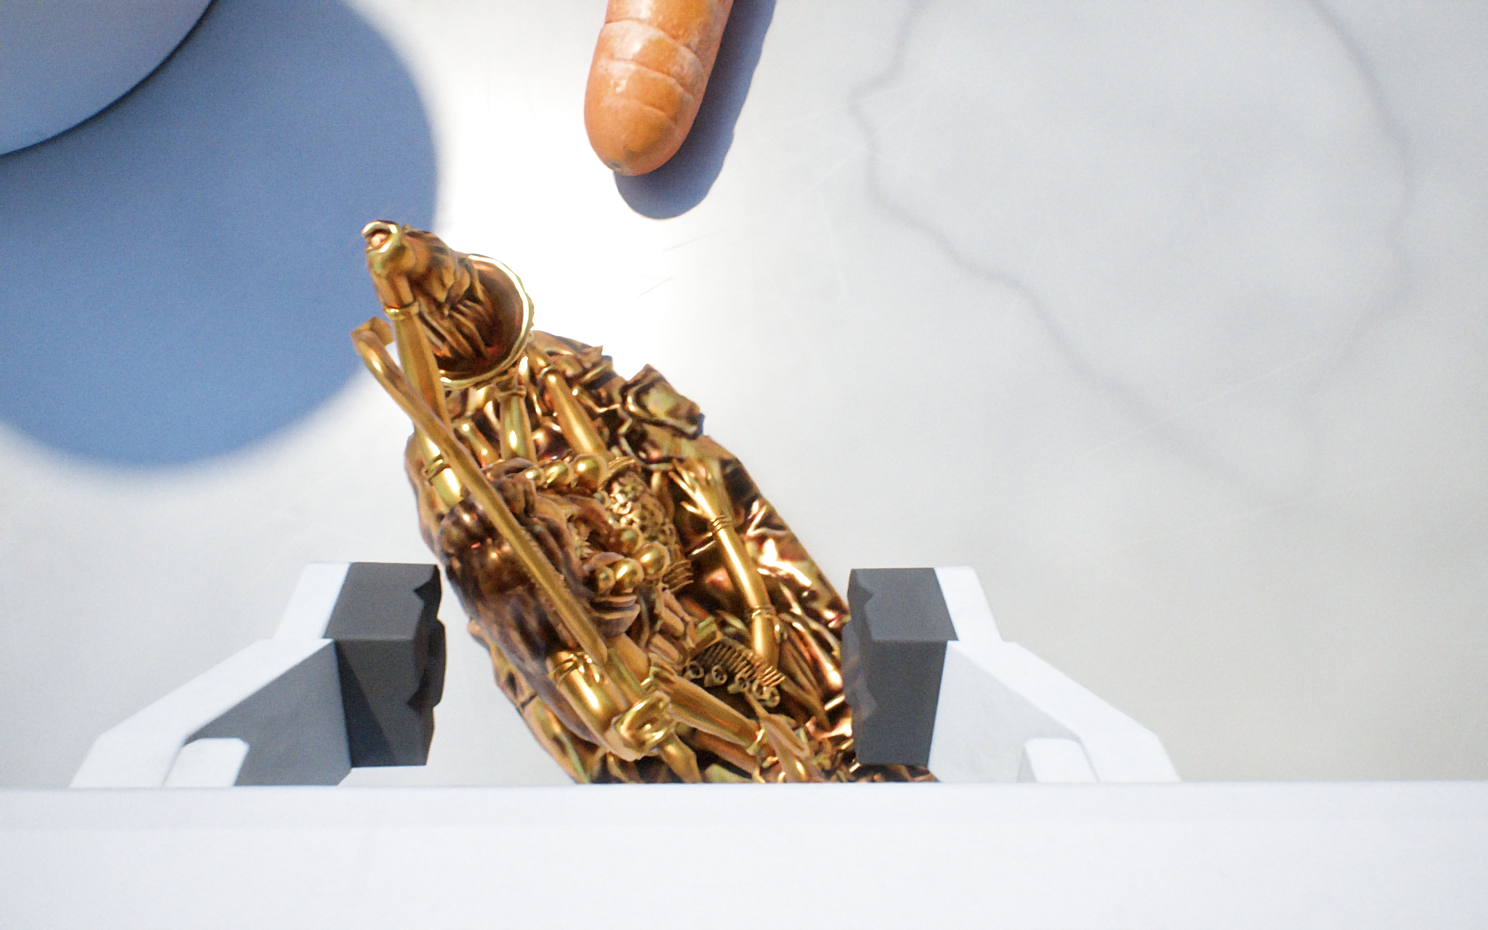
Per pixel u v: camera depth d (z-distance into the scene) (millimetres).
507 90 289
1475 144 263
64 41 277
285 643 131
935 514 257
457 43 293
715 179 279
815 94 281
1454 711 238
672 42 261
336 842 96
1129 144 271
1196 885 96
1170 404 257
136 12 285
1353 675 242
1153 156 269
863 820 100
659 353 271
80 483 278
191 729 117
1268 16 274
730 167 279
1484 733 237
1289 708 242
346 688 136
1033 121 274
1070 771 118
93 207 293
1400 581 245
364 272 282
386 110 291
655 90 260
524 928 90
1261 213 264
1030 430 259
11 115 286
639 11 261
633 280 275
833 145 278
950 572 149
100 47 284
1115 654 247
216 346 282
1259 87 271
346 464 272
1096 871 97
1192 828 101
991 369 263
